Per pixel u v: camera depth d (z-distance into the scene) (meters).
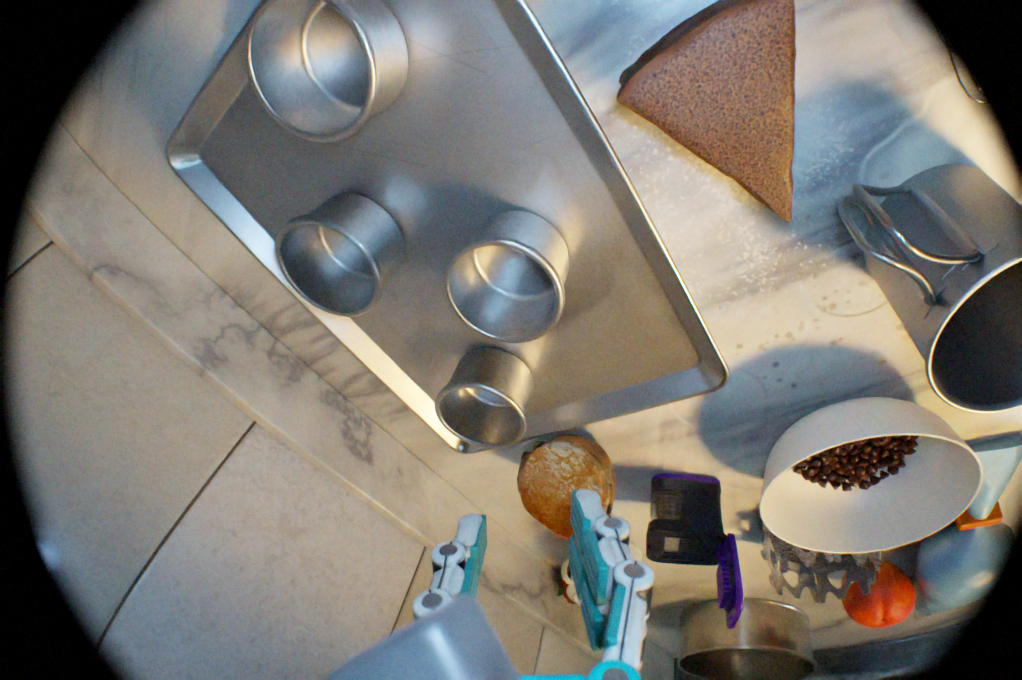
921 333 0.206
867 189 0.226
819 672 0.799
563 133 0.274
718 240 0.300
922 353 0.212
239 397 0.417
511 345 0.399
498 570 0.596
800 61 0.222
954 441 0.269
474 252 0.339
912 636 0.647
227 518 0.398
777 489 0.399
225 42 0.277
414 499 0.534
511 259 0.337
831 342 0.329
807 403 0.372
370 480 0.498
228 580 0.378
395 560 0.520
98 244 0.354
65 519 0.294
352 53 0.263
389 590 0.500
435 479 0.570
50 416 0.309
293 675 0.387
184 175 0.337
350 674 0.065
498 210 0.318
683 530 0.417
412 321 0.407
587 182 0.291
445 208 0.326
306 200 0.346
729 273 0.313
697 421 0.415
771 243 0.292
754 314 0.330
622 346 0.373
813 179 0.260
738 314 0.333
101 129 0.341
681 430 0.427
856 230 0.194
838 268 0.292
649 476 0.484
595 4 0.228
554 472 0.431
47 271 0.335
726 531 0.523
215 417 0.421
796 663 0.653
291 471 0.464
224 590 0.372
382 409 0.511
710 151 0.201
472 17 0.241
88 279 0.365
